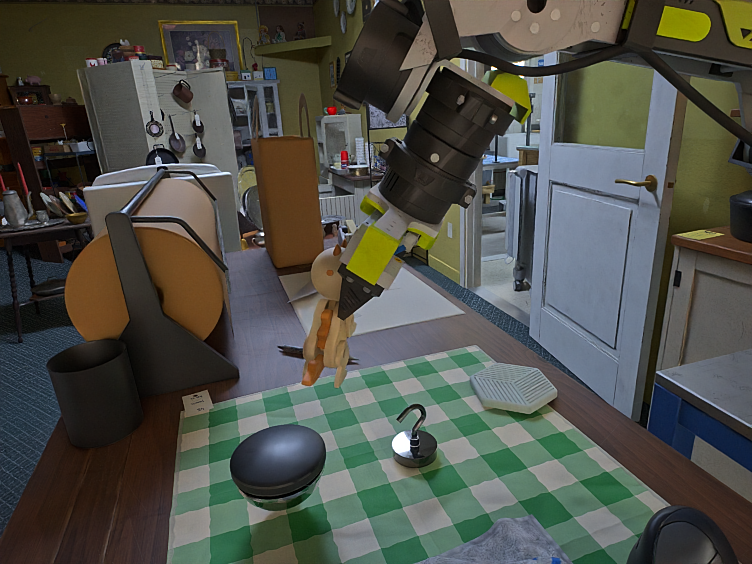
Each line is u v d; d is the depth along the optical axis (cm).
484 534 40.1
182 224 61.1
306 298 96.2
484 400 57.5
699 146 173.8
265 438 44.6
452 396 60.5
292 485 39.4
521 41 29.5
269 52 648.1
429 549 39.6
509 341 73.9
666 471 46.5
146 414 60.6
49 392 252.1
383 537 41.0
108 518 44.8
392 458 50.3
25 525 44.5
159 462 51.8
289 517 43.6
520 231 337.7
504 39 29.5
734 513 41.4
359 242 32.5
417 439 49.8
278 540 41.3
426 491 45.6
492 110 30.4
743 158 38.8
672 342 151.5
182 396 64.2
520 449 50.5
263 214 126.3
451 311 86.1
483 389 59.4
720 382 57.1
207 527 43.0
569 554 38.5
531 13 29.1
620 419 54.4
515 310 318.5
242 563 39.3
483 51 35.0
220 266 64.3
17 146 464.8
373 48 29.7
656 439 50.9
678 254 144.6
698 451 149.6
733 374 58.6
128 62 397.9
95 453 53.9
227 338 80.6
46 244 497.3
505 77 31.2
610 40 30.2
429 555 39.1
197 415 59.6
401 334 78.4
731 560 32.3
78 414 53.0
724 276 132.2
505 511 42.9
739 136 31.1
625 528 40.5
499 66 30.4
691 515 33.0
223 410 60.4
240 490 40.8
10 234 293.2
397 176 34.5
